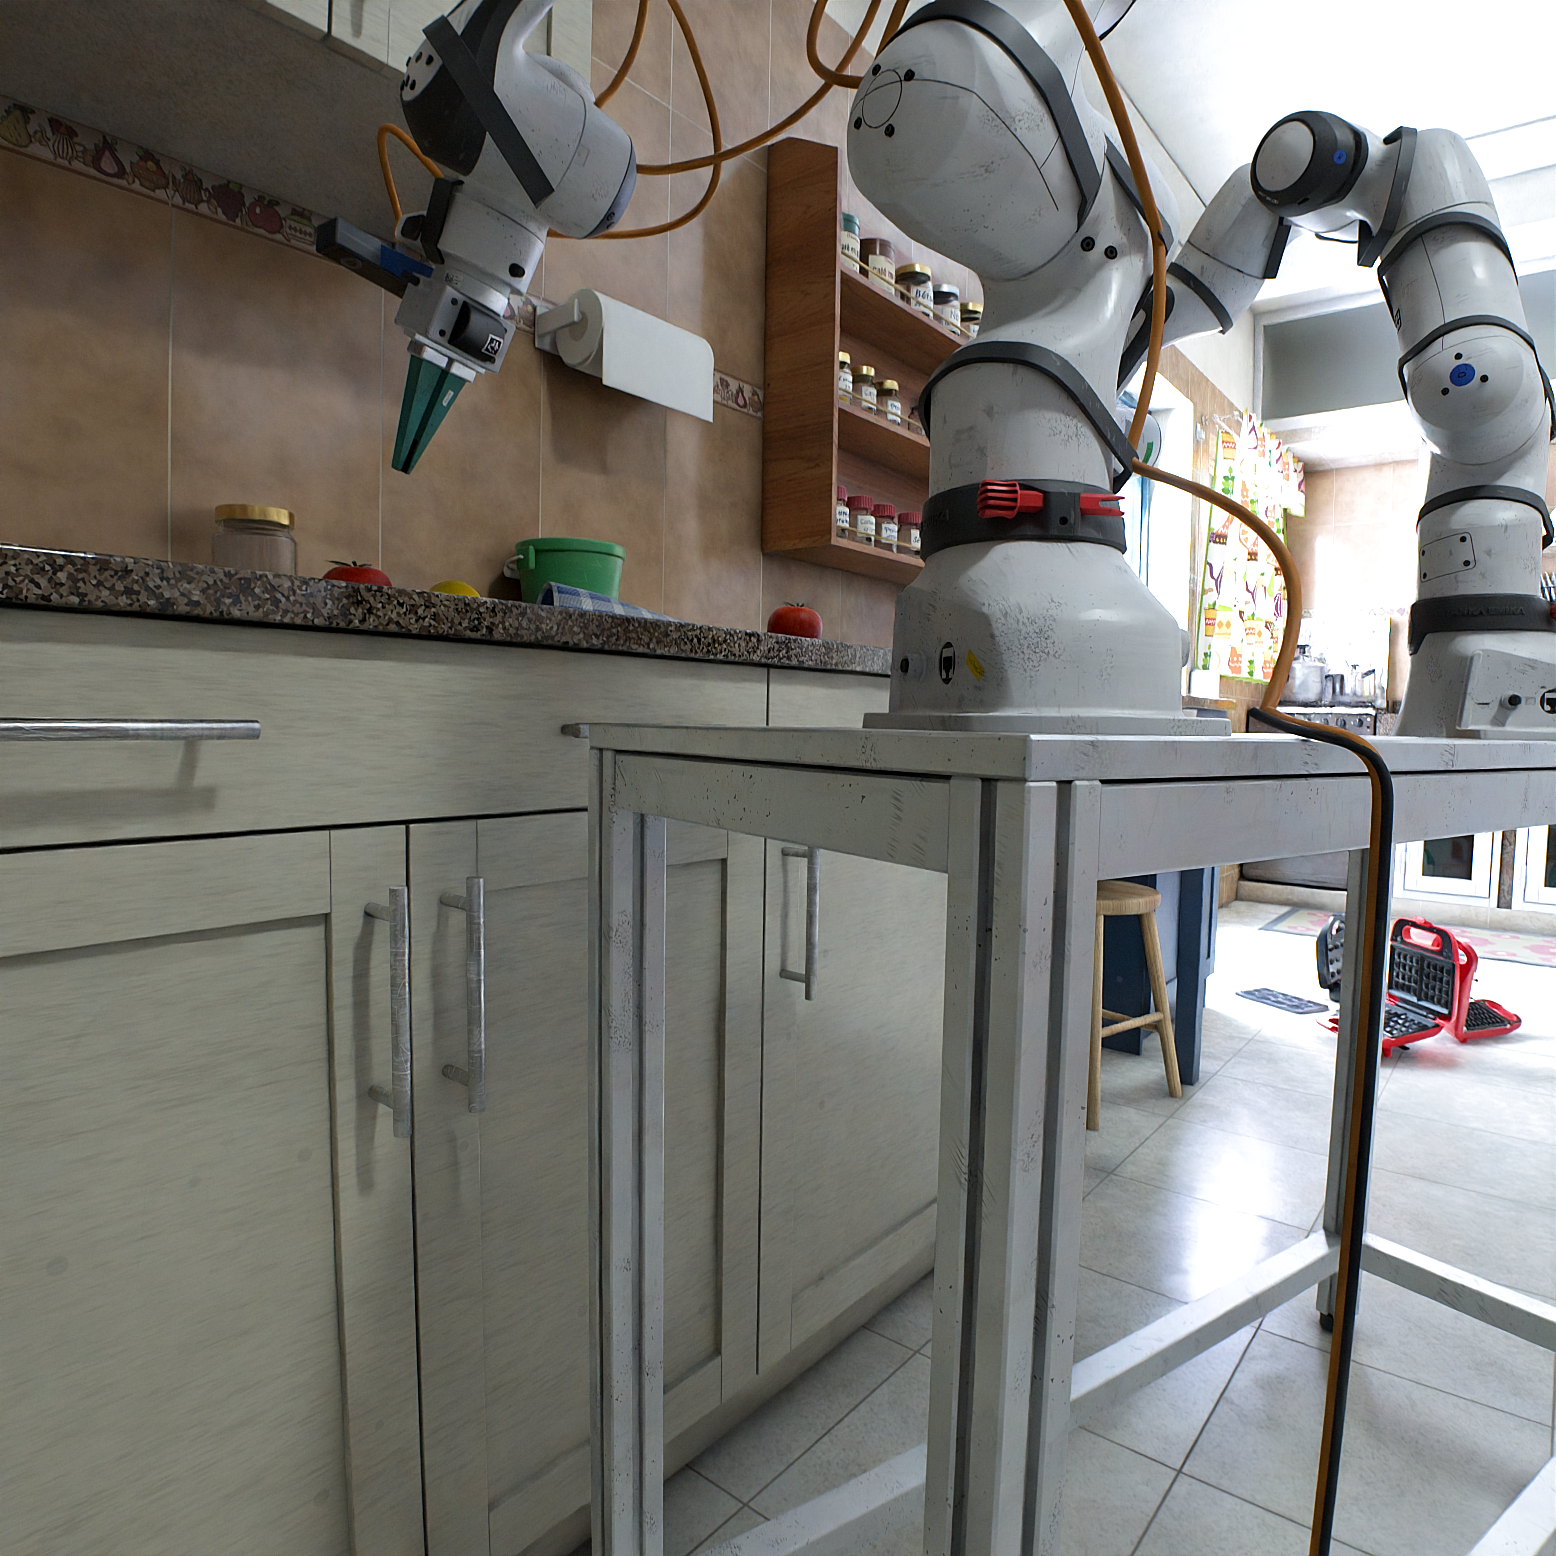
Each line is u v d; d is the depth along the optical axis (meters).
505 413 1.369
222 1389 0.604
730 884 0.947
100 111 0.929
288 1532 0.639
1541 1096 2.081
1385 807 0.401
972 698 0.507
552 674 0.772
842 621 2.015
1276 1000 2.814
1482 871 3.917
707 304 1.666
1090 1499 0.975
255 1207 0.618
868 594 2.083
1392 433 4.067
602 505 1.514
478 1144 0.739
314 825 0.630
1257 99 2.825
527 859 0.762
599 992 0.658
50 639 0.511
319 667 0.627
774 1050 1.013
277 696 0.607
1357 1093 0.412
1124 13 0.564
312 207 1.130
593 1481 0.687
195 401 1.057
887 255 1.851
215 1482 0.601
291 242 1.125
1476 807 0.547
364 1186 0.668
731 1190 0.971
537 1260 0.797
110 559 0.514
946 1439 0.375
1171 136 3.037
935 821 0.378
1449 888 3.994
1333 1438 0.418
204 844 0.578
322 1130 0.651
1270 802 0.424
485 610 0.698
